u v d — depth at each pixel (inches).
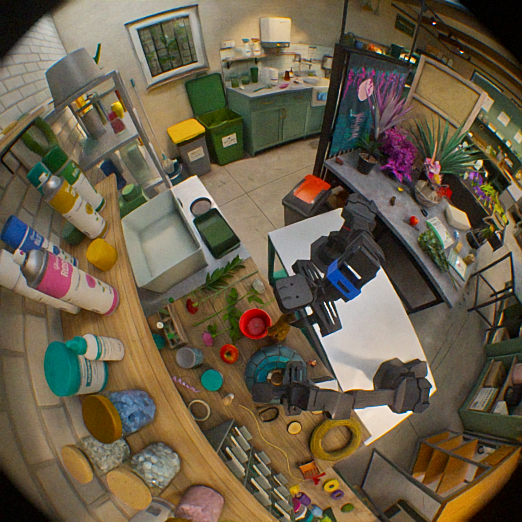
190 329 29.06
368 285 33.42
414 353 27.34
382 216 48.21
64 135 23.01
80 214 12.69
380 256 11.62
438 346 52.94
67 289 8.39
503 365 34.10
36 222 13.61
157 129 74.22
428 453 32.86
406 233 45.10
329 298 13.69
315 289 11.14
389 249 70.92
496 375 34.07
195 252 26.78
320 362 26.19
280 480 17.54
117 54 32.89
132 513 4.92
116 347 11.06
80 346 7.89
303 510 14.66
